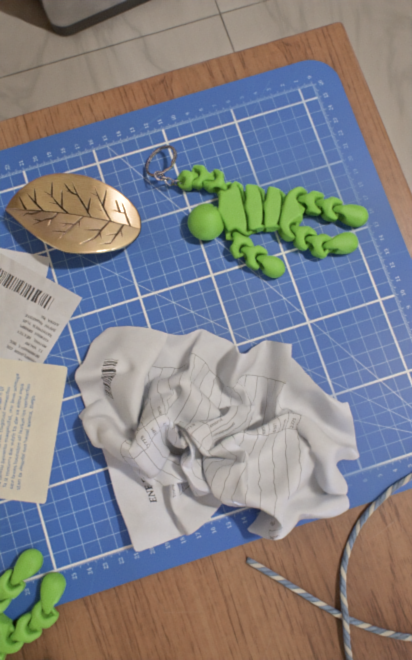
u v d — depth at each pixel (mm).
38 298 369
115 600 343
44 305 368
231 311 368
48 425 356
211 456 314
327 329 365
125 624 341
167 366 357
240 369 337
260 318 367
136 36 1304
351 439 352
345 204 378
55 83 1287
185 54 1296
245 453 315
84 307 369
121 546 346
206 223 356
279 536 316
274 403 342
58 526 348
